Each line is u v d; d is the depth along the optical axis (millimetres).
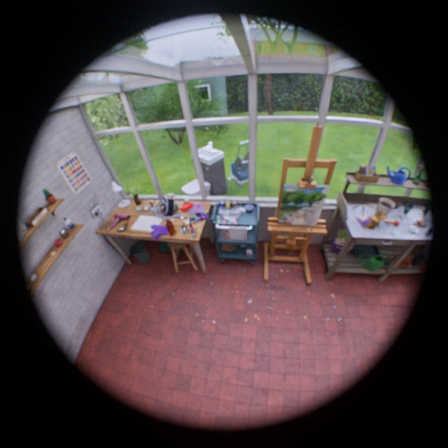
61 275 1711
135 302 2277
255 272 2451
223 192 3775
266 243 2695
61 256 1718
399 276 2135
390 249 2218
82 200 1965
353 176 1755
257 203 2326
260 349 1792
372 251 2233
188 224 1995
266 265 2430
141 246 2742
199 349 1841
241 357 1754
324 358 1648
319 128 1257
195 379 1636
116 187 2091
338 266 2152
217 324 2018
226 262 2606
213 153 3312
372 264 1971
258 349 1794
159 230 2036
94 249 2169
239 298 2216
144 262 2713
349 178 1734
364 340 1692
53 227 1623
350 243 1734
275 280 2341
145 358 1795
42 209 1442
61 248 1572
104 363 1745
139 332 2000
